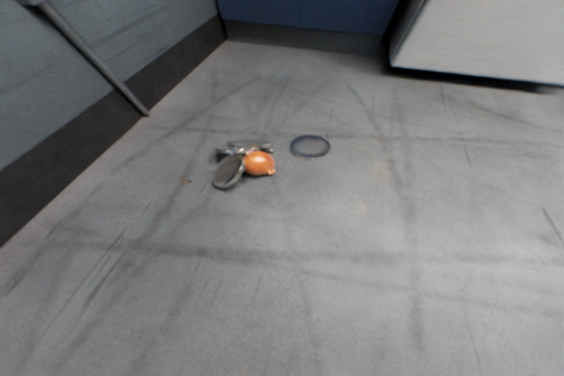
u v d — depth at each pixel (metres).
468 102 0.598
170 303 0.293
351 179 0.427
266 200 0.393
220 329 0.277
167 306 0.290
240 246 0.342
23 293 0.295
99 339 0.268
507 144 0.500
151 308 0.289
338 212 0.382
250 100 0.576
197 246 0.340
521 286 0.317
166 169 0.429
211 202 0.387
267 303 0.296
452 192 0.415
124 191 0.396
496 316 0.294
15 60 0.291
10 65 0.288
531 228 0.374
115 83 0.420
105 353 0.260
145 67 0.490
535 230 0.372
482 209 0.394
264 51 0.751
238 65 0.687
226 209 0.380
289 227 0.363
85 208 0.374
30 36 0.299
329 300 0.300
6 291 0.296
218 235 0.351
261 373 0.253
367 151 0.474
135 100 0.469
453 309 0.297
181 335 0.272
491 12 0.466
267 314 0.288
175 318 0.283
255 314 0.288
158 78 0.536
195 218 0.368
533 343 0.277
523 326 0.288
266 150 0.468
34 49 0.306
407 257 0.338
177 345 0.266
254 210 0.380
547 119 0.561
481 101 0.603
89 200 0.383
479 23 0.489
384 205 0.393
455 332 0.282
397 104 0.583
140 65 0.479
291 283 0.311
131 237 0.345
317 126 0.520
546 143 0.506
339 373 0.255
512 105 0.595
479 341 0.277
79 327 0.274
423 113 0.562
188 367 0.254
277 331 0.277
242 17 0.691
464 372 0.258
